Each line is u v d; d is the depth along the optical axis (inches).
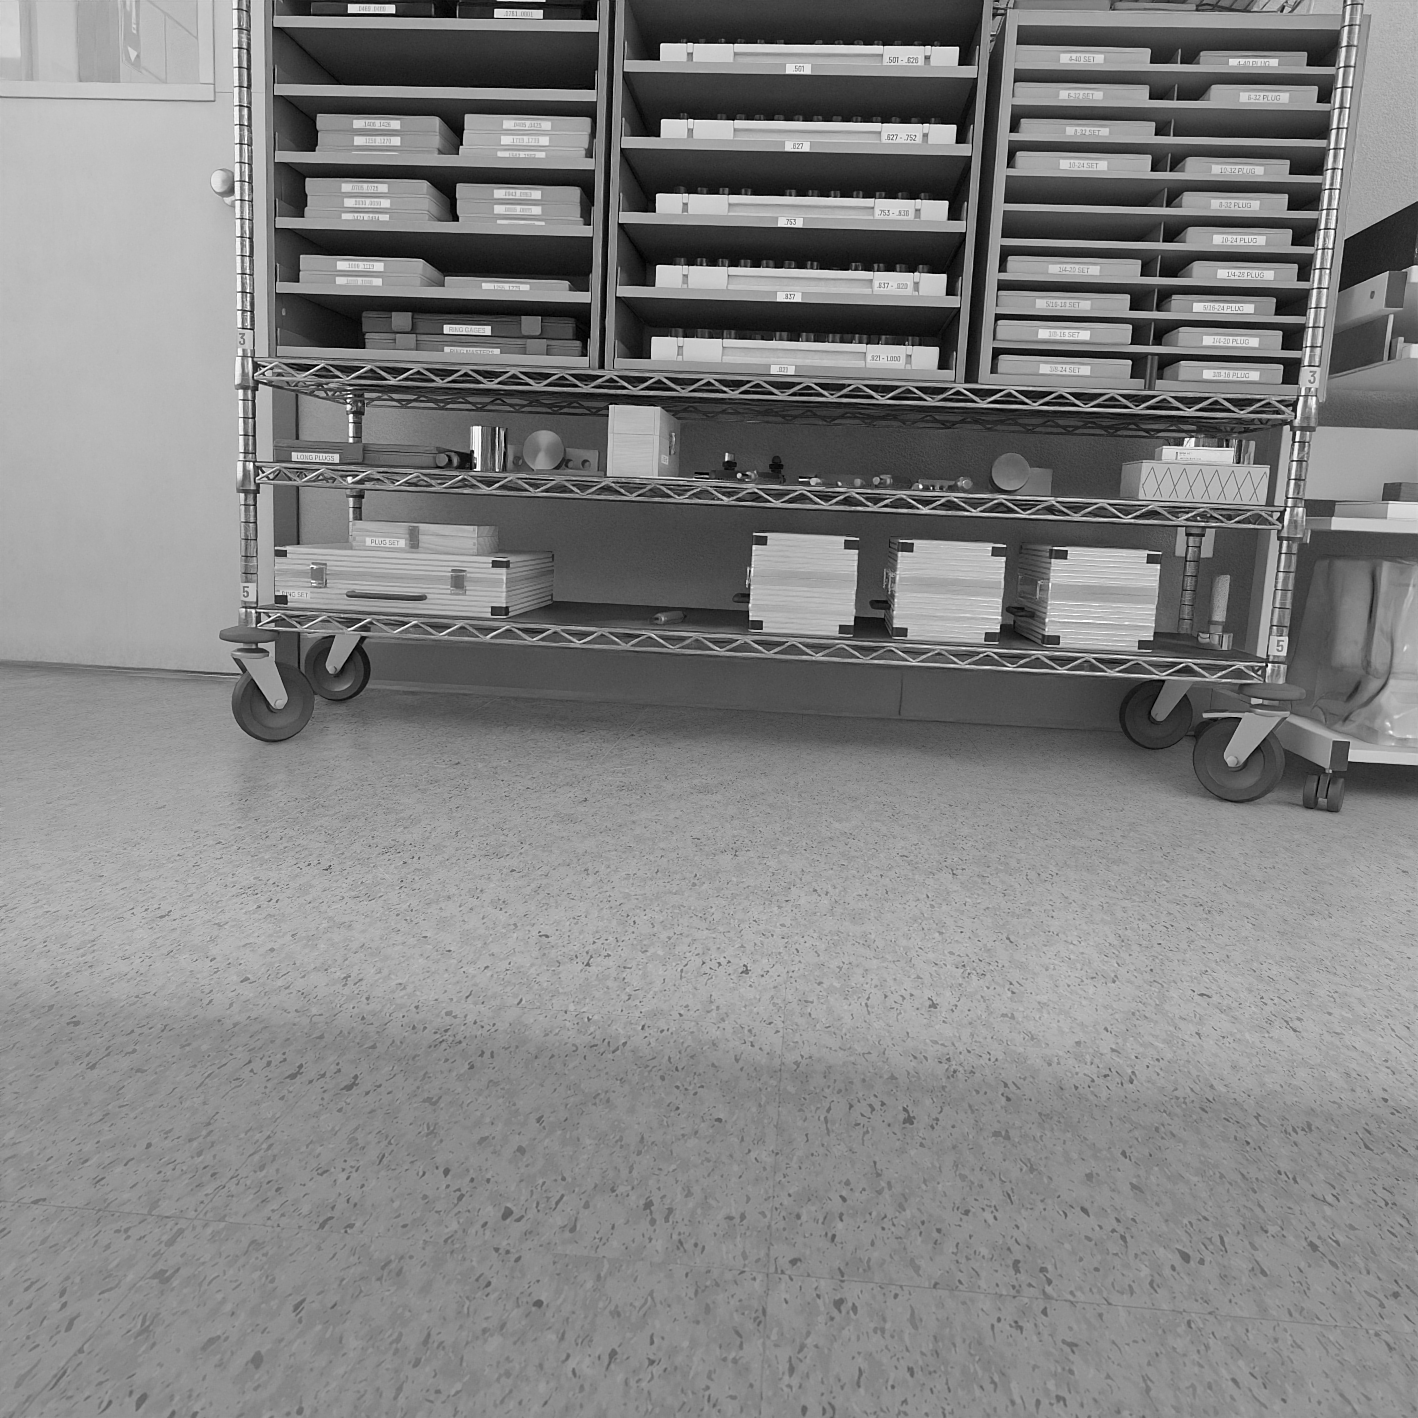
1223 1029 37.77
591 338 69.38
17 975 37.67
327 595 73.11
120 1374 20.93
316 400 94.99
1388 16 84.53
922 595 70.20
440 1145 28.85
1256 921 48.60
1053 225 72.48
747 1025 36.45
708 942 43.36
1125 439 90.30
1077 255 71.73
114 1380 20.78
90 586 98.88
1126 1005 39.34
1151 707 85.67
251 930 42.48
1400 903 51.95
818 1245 25.57
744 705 95.57
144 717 81.10
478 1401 20.68
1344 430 79.50
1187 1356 22.63
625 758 74.90
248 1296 23.11
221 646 98.71
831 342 70.91
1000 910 48.51
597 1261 24.68
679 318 78.07
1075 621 69.76
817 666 94.70
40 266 95.23
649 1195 27.15
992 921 47.11
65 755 68.62
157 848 51.66
